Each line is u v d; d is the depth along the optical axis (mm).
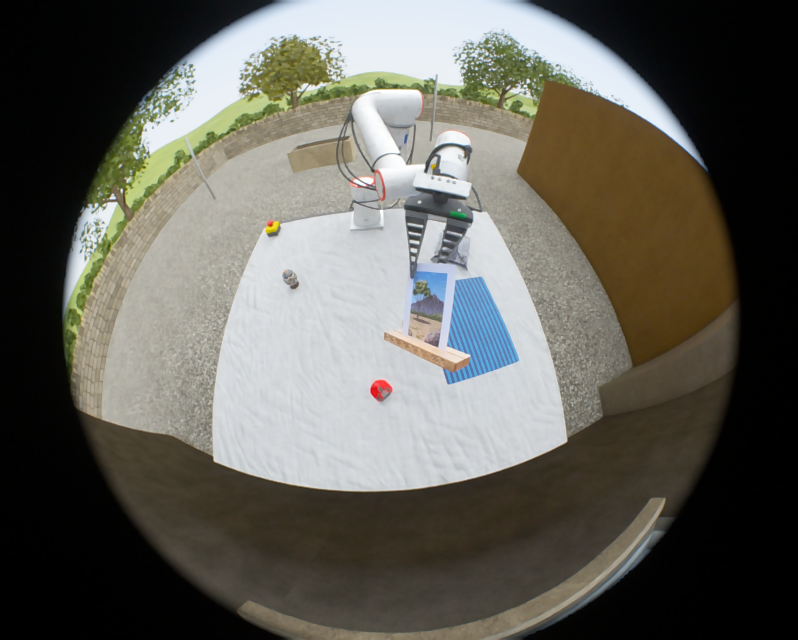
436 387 606
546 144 2280
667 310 890
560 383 1430
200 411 1179
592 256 2141
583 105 960
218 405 523
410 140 4181
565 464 739
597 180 1572
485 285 789
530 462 1009
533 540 273
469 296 761
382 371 626
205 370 1374
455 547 369
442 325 315
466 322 710
